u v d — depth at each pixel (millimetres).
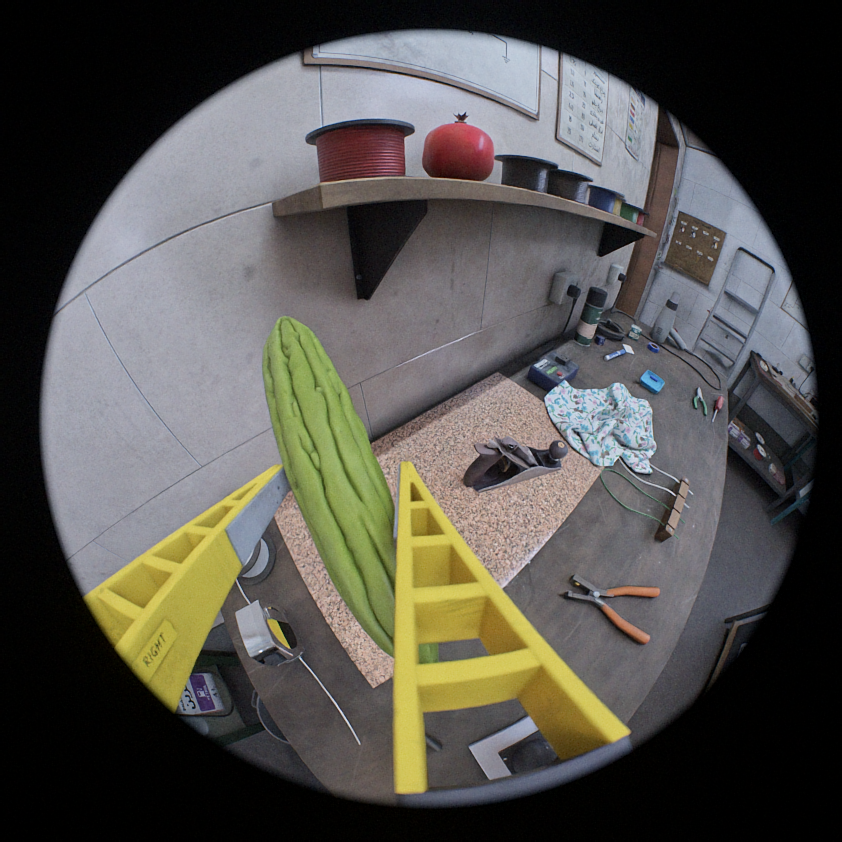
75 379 132
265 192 192
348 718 209
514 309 617
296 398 97
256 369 314
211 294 222
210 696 437
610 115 339
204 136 107
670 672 591
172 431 264
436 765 161
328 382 104
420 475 483
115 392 182
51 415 112
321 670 256
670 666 614
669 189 968
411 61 142
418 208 191
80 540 174
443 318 487
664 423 574
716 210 894
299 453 87
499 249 462
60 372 112
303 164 194
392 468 493
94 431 172
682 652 641
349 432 96
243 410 331
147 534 286
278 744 472
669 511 384
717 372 788
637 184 638
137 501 255
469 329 555
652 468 480
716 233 999
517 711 215
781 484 915
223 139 122
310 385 99
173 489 299
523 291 596
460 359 598
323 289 313
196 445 301
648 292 1776
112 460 204
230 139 127
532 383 673
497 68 180
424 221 336
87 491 179
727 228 900
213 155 128
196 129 96
